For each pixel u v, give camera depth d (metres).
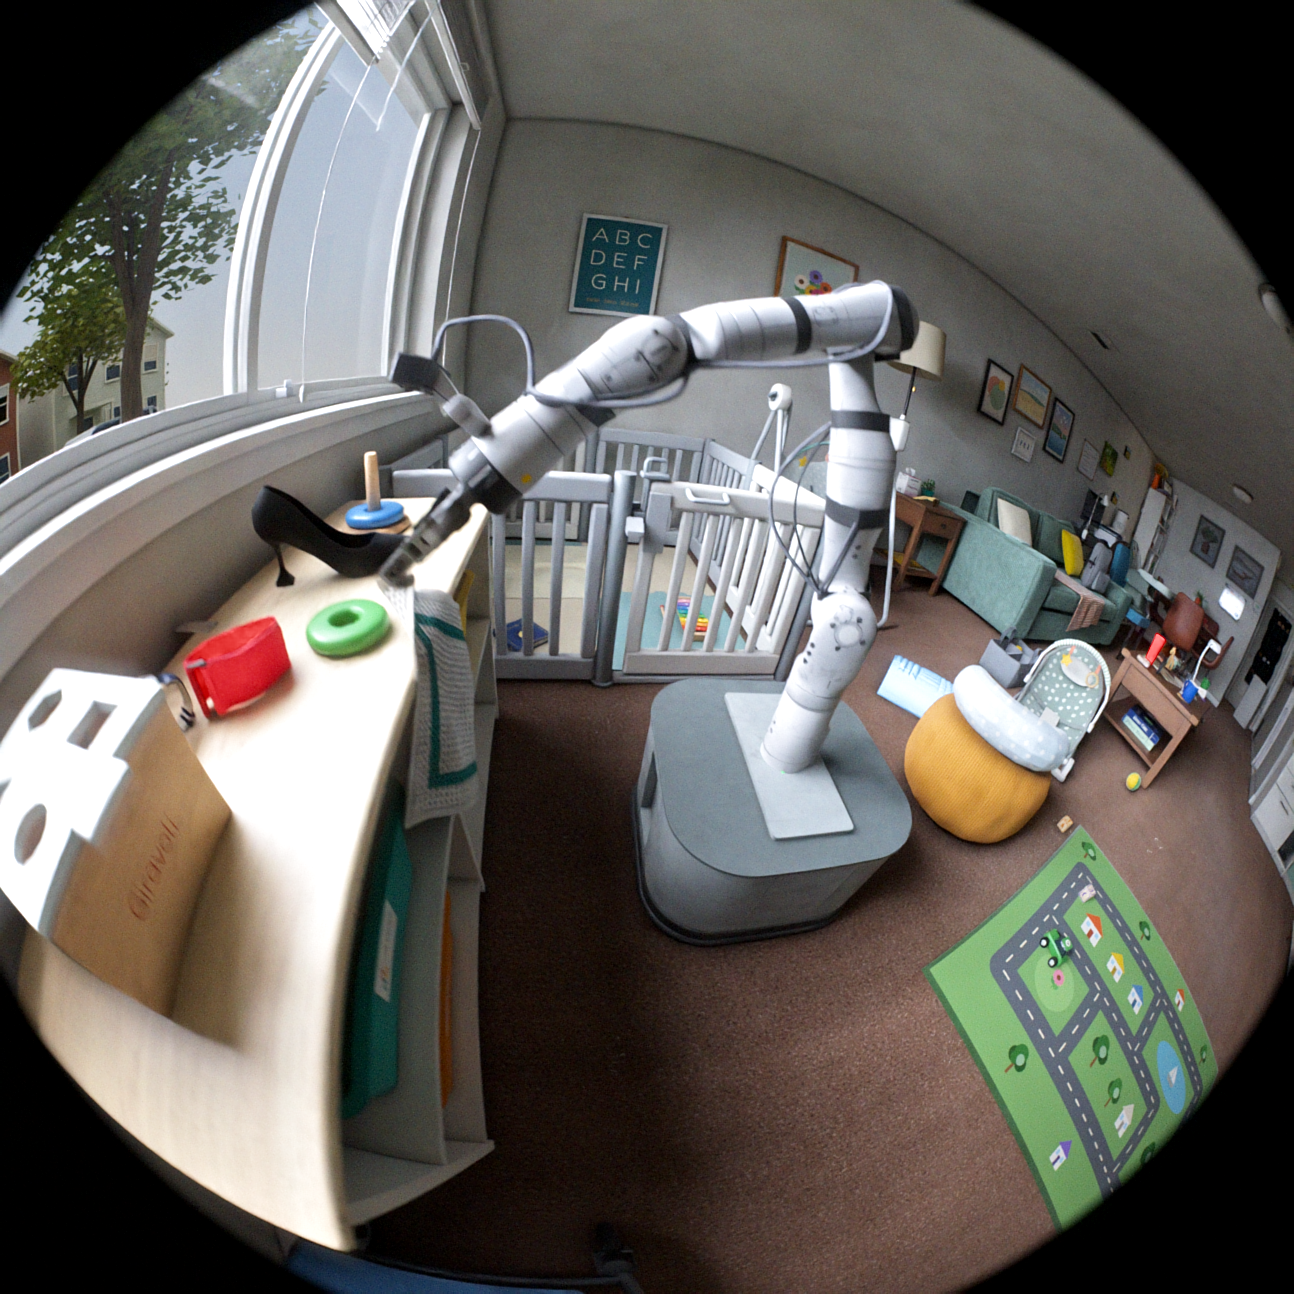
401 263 1.001
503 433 0.339
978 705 0.873
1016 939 0.665
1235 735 1.679
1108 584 2.349
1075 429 2.405
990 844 0.937
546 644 1.480
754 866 0.574
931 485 2.427
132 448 0.257
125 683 0.137
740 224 1.558
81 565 0.169
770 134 1.053
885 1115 0.385
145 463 0.292
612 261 1.621
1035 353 2.010
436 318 1.219
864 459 0.465
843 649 0.585
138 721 0.127
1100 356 1.676
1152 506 2.851
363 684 0.349
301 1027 0.119
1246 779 1.043
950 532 2.299
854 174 1.207
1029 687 1.425
